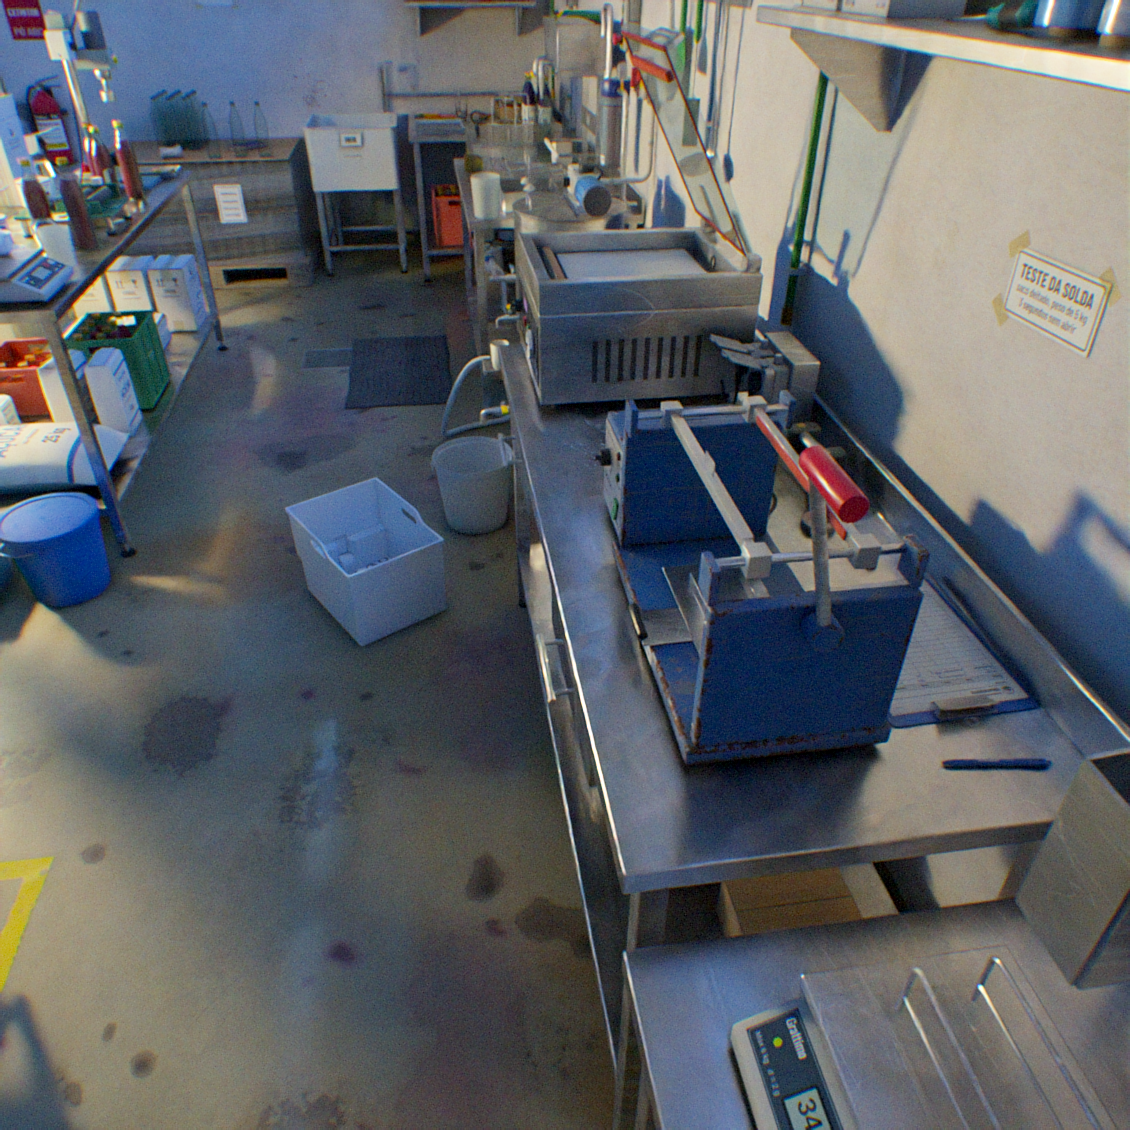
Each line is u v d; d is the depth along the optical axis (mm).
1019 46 909
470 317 5013
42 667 2592
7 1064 1666
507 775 2256
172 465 3615
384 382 4310
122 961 1837
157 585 2929
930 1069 861
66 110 5542
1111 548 1188
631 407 1332
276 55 5549
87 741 2349
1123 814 578
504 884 1992
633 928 1155
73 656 2632
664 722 1217
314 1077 1649
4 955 1847
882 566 1529
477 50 5694
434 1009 1756
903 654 1079
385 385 4280
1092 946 618
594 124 3839
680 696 1202
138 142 5593
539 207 3201
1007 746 1182
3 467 2944
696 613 1346
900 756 1167
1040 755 1169
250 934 1888
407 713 2439
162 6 5322
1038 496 1326
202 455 3688
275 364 4507
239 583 2940
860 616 1032
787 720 1117
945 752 1173
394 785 2228
